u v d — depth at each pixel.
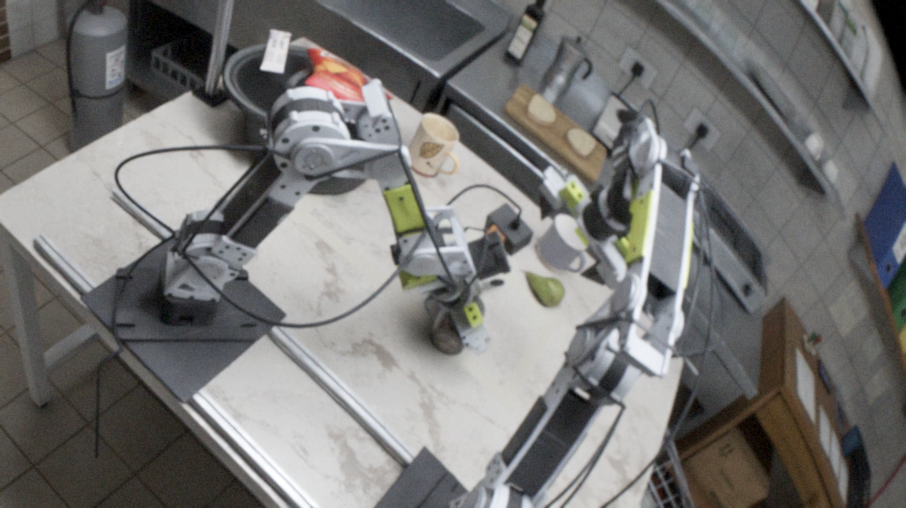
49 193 1.069
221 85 1.240
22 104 2.494
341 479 0.792
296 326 0.605
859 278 0.510
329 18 1.393
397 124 0.546
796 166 0.688
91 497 1.634
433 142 1.029
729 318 0.863
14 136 2.384
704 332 0.876
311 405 0.852
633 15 1.015
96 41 1.799
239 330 0.877
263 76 1.053
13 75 2.610
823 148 0.548
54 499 1.631
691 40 0.876
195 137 1.147
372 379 0.872
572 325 0.917
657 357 0.389
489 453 0.798
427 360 0.886
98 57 1.855
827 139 0.517
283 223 1.032
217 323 0.884
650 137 0.428
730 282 0.895
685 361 0.934
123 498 1.631
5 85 2.570
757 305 0.824
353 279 0.969
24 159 2.311
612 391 0.453
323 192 1.052
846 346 0.619
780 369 0.784
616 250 0.586
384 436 0.801
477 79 1.239
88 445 1.713
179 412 0.908
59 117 2.442
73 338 1.640
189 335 0.874
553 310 0.935
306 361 0.867
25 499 1.631
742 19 0.662
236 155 1.121
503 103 1.193
